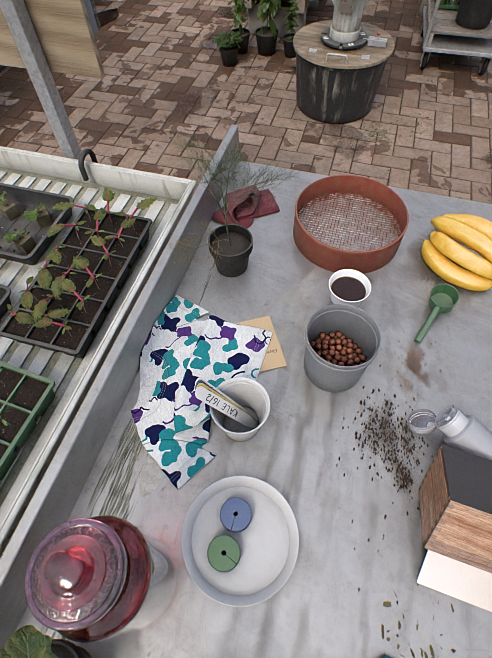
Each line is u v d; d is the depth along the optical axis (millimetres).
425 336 803
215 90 2892
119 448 699
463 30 2724
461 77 2923
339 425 712
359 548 611
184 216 854
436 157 2442
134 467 681
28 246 1112
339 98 2480
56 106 1137
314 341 780
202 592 585
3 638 540
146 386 756
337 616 567
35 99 2891
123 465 682
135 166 2461
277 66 3055
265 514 636
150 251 1119
